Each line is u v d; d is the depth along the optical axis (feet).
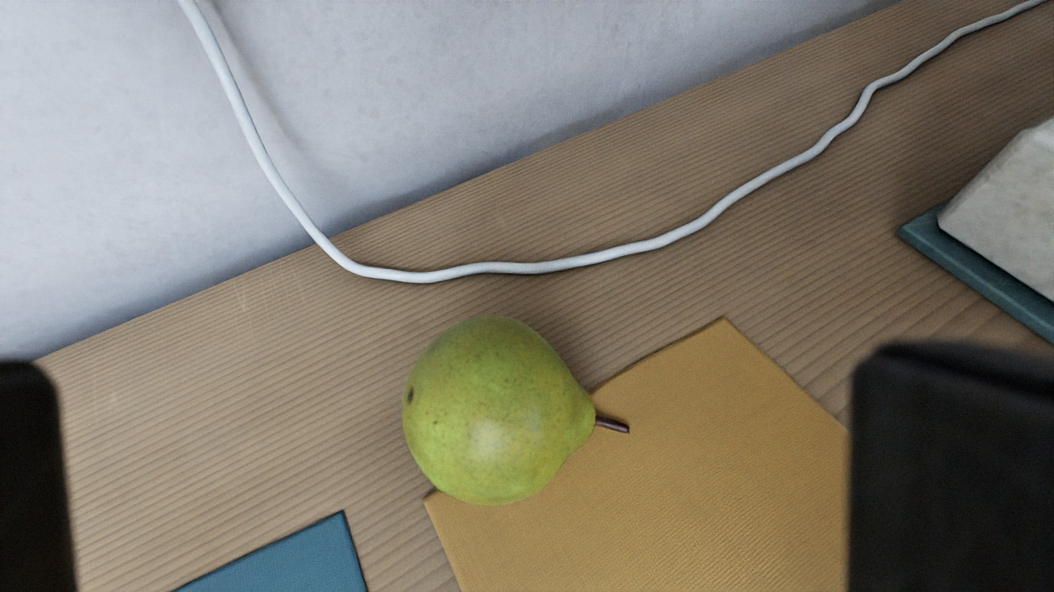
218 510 0.638
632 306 0.771
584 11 0.929
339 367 0.752
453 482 0.481
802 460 0.610
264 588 0.577
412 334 0.776
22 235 0.747
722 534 0.569
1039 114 0.953
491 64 0.918
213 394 0.743
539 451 0.475
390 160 0.971
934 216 0.792
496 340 0.506
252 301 0.847
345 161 0.923
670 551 0.563
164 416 0.728
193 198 0.834
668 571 0.552
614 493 0.606
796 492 0.588
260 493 0.647
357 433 0.685
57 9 0.579
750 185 0.881
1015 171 0.639
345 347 0.773
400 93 0.873
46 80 0.623
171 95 0.703
